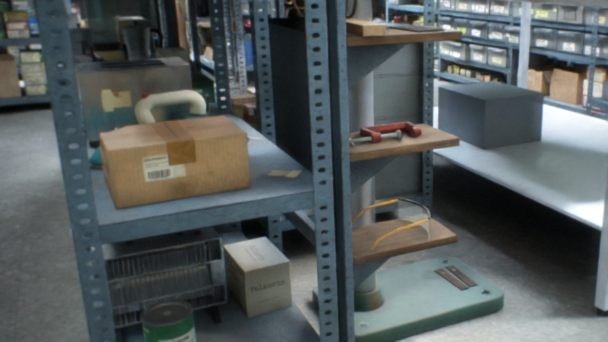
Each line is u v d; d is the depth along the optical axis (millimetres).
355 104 1557
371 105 1577
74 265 2075
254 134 1649
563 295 1871
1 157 3267
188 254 1516
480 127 2499
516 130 2555
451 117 2671
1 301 1853
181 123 1288
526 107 2549
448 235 1429
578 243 2221
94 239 1069
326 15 1212
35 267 2063
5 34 4177
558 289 1906
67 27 973
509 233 2306
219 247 1483
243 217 1182
